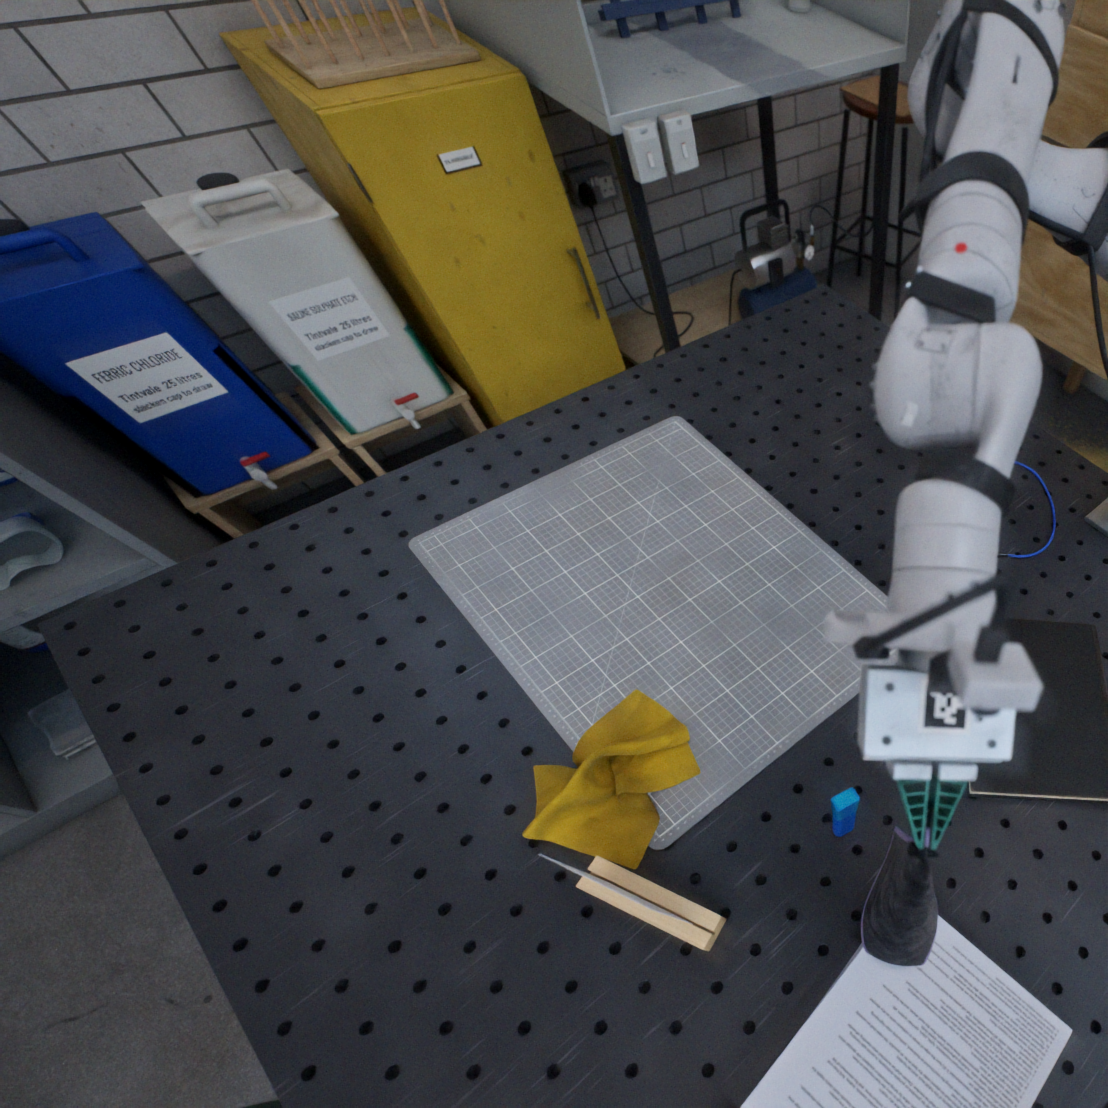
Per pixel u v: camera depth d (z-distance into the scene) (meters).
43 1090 1.053
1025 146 0.373
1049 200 0.493
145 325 1.109
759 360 1.013
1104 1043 0.564
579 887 0.558
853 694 0.717
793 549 0.817
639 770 0.643
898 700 0.355
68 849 1.238
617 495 0.833
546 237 1.391
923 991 0.543
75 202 1.149
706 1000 0.550
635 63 1.252
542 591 0.745
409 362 1.446
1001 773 0.664
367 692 0.662
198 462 1.288
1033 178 0.483
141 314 1.097
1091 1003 0.580
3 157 1.067
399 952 0.545
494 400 1.546
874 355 1.051
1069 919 0.616
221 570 0.719
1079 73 1.163
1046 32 0.387
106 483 1.108
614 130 1.143
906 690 0.355
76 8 1.026
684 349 1.008
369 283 1.299
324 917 0.553
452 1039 0.518
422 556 0.753
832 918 0.595
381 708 0.655
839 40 1.433
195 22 1.116
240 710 0.639
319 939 0.545
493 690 0.678
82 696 0.630
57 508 1.101
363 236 1.359
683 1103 0.512
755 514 0.841
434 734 0.647
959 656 0.258
